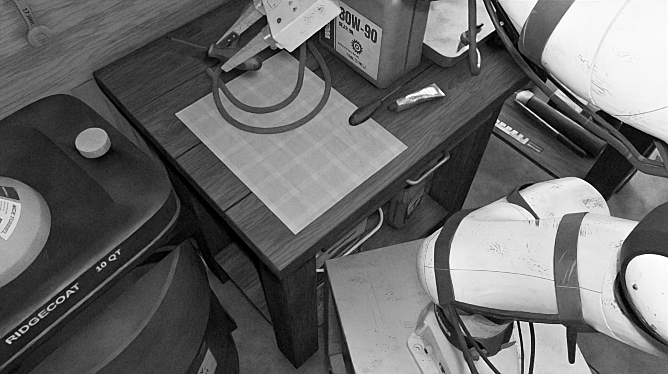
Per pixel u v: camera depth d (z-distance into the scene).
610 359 1.593
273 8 0.652
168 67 1.055
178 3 1.092
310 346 1.510
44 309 0.691
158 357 0.879
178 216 0.826
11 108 0.981
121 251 0.747
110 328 0.800
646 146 1.419
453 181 1.540
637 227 0.334
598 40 0.345
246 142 0.948
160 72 1.047
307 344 1.474
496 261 0.566
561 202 0.628
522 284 0.548
